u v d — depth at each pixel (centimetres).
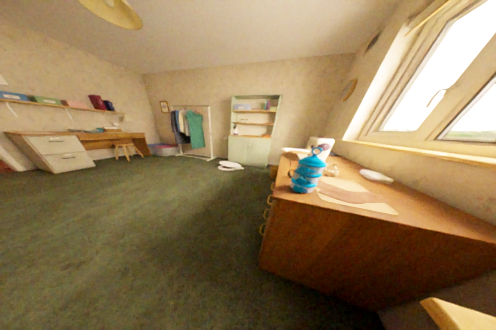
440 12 74.5
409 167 56.7
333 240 40.8
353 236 37.4
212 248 76.5
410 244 32.8
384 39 102.1
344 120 136.6
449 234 27.5
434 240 30.3
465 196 38.3
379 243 35.7
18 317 45.9
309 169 36.3
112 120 240.7
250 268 66.7
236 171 216.0
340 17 110.9
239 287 58.5
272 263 60.4
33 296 51.5
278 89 200.5
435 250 31.4
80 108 186.7
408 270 36.9
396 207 36.4
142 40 157.9
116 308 49.6
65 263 63.9
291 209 40.2
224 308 51.4
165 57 194.8
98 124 224.3
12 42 143.1
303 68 178.7
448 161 44.2
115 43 167.3
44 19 133.4
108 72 219.9
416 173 53.3
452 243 29.3
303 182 37.7
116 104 240.3
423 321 40.1
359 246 38.5
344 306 54.1
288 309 52.2
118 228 86.7
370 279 43.9
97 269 62.2
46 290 53.5
